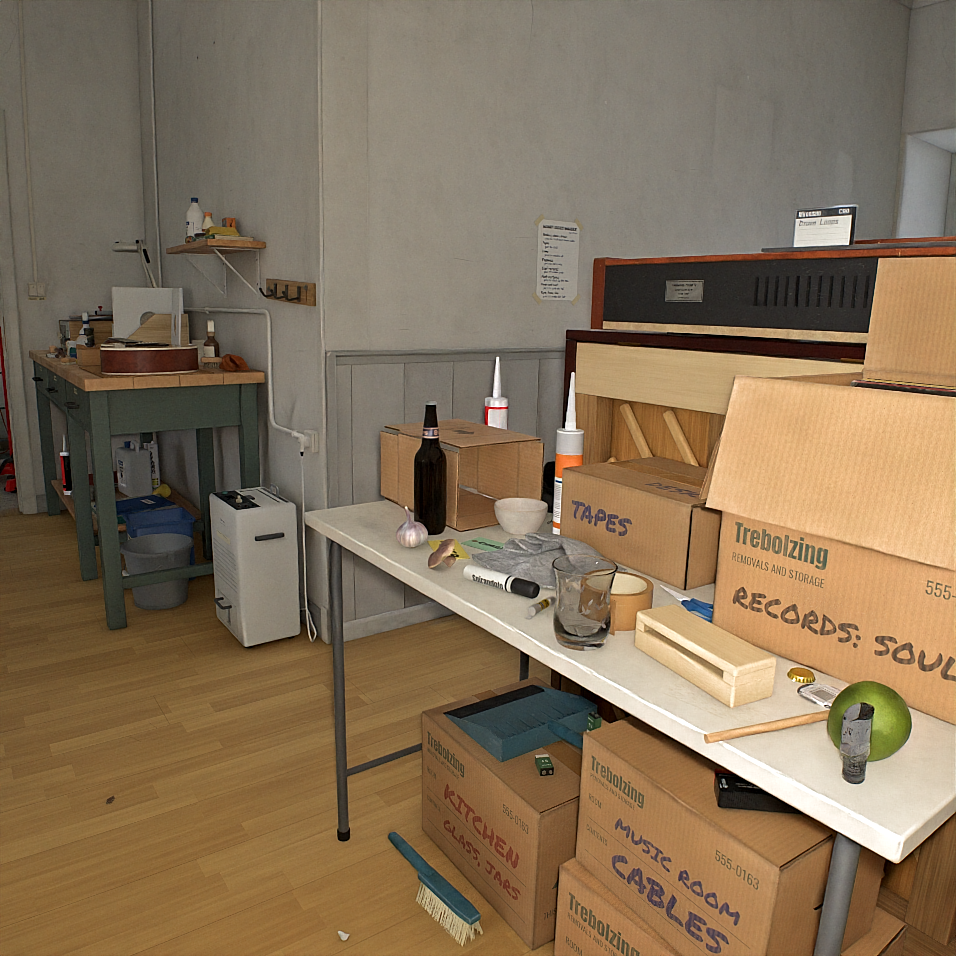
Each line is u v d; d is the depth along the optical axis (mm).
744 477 890
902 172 4252
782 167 3628
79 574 3210
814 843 884
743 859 886
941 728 747
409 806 1760
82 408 2654
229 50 2855
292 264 2552
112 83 3967
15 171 3784
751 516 876
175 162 3585
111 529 2607
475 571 1137
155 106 3798
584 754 1130
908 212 4324
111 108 3989
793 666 885
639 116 3025
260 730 2064
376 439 2575
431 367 2650
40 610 2818
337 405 2467
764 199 3588
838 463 805
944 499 717
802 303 1242
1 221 3778
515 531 1388
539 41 2680
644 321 1525
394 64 2377
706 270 1390
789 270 1254
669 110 3117
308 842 1627
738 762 710
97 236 4071
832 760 694
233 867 1542
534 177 2777
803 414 842
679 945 991
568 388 1757
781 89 3524
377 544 1320
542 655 939
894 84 4105
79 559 3156
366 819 1710
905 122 4200
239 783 1826
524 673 1867
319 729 2078
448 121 2528
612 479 1251
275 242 2655
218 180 3093
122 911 1408
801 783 659
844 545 828
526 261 2825
